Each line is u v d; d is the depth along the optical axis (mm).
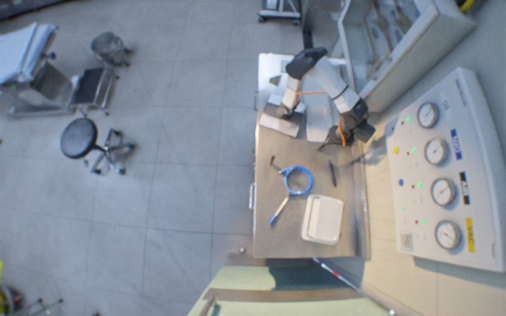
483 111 325
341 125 736
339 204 868
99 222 1667
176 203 1740
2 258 1495
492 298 283
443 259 377
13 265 1489
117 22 2344
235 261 1458
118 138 1891
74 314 1421
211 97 2028
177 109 1986
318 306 700
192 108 1991
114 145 1871
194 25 2309
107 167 1809
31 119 1938
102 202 1718
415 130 501
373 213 799
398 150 573
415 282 515
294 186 951
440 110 413
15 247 1541
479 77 348
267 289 895
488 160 297
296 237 889
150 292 1527
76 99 1754
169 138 1901
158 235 1661
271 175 963
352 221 911
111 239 1632
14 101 1872
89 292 1490
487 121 319
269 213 916
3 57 1161
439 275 433
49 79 1669
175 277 1572
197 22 2324
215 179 1806
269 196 936
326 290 866
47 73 1635
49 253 1557
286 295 818
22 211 1648
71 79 1947
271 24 2328
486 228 287
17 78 1190
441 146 402
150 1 2454
